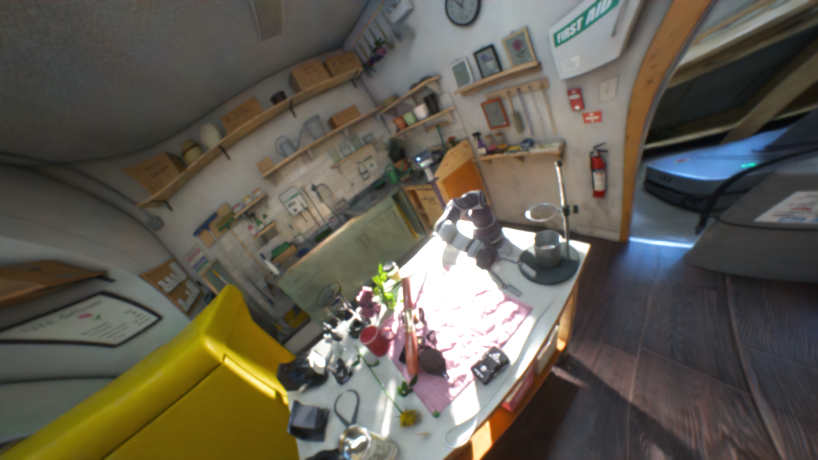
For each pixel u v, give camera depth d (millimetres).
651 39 718
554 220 1818
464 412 444
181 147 1533
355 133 2750
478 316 668
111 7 863
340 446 356
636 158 914
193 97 1371
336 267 2286
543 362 815
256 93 2004
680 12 674
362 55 2254
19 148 1227
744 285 831
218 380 624
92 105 1108
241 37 1163
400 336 761
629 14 672
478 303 709
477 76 1499
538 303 583
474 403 452
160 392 533
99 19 880
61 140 1228
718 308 796
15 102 1049
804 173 686
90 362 1227
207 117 1756
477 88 1570
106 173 1429
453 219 541
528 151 1473
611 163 1062
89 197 1392
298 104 2303
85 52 943
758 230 770
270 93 2094
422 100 2148
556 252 603
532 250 747
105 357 1248
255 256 2361
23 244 1052
